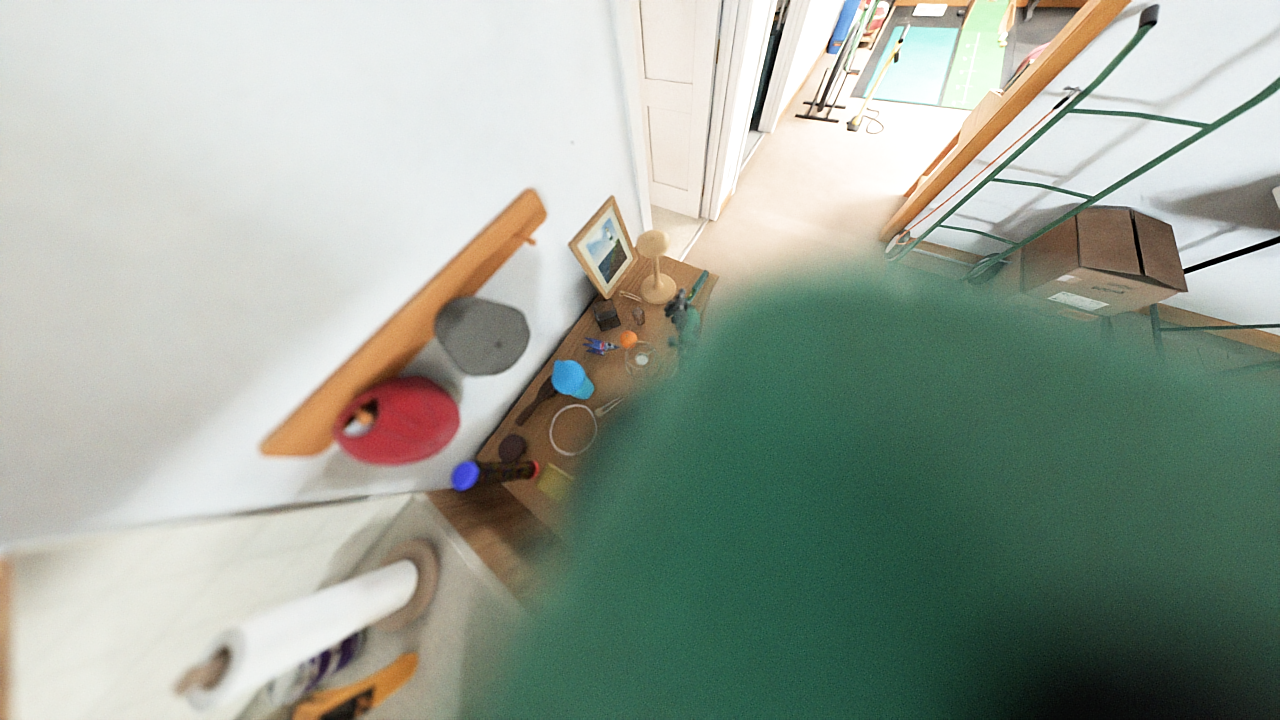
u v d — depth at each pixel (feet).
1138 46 3.015
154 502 1.147
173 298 0.982
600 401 2.878
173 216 0.916
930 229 4.983
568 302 3.134
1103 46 3.122
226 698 1.143
